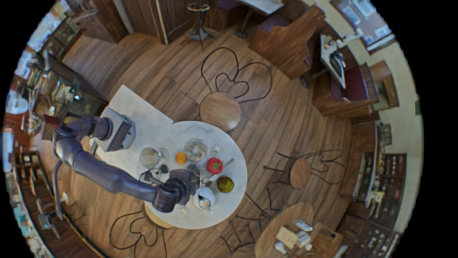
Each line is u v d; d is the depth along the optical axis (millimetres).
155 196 197
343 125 1772
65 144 113
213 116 901
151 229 1205
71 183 1016
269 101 1473
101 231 1059
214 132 606
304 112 1559
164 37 1182
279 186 1441
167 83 1316
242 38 1490
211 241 1295
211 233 1302
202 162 592
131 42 1255
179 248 1233
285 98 1515
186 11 983
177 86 1330
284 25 1106
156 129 679
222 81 1402
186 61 1357
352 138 1772
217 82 1393
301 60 1105
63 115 427
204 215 581
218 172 533
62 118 424
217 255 1291
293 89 1552
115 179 157
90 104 999
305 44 849
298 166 985
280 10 1039
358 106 818
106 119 453
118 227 1128
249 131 1414
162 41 1261
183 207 561
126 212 1172
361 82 700
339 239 499
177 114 1318
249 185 1387
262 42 1248
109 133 457
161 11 721
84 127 243
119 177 165
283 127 1483
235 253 871
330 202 1625
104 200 1128
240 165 615
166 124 688
